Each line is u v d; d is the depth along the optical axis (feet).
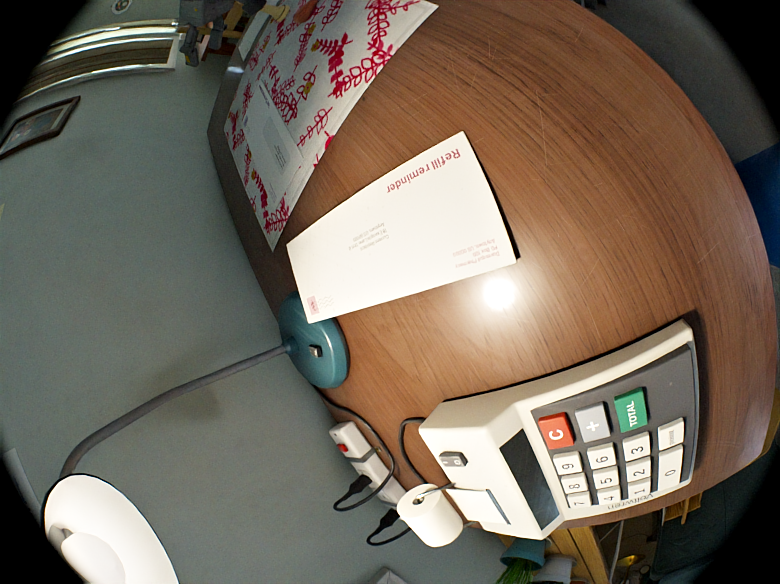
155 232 1.170
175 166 1.450
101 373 0.651
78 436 0.395
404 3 0.431
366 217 0.715
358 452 1.085
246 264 1.537
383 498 1.074
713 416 0.206
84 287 0.713
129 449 0.589
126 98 1.202
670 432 0.241
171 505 0.577
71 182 0.700
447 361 0.724
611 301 0.408
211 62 2.559
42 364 0.356
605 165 0.344
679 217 0.262
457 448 0.553
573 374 0.448
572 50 0.275
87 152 0.823
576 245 0.434
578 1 0.616
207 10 0.382
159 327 0.992
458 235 0.572
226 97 1.322
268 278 1.339
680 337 0.259
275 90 0.906
